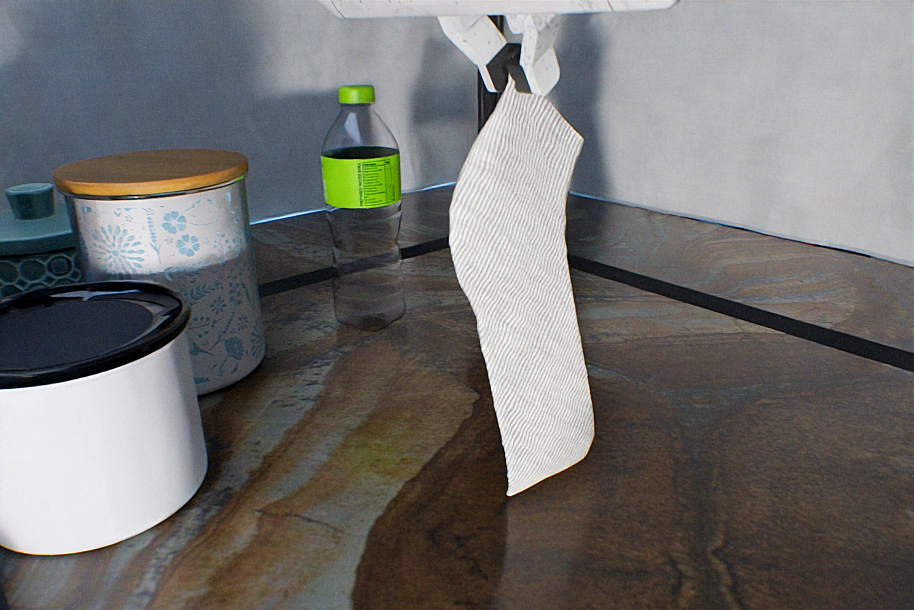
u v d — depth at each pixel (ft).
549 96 3.597
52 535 1.193
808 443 1.500
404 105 3.541
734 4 2.777
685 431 1.550
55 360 1.160
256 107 3.064
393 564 1.188
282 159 3.213
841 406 1.638
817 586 1.128
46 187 1.857
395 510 1.318
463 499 1.344
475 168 1.123
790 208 2.807
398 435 1.553
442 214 3.277
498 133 1.121
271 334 2.061
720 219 3.059
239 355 1.745
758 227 2.933
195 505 1.340
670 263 2.588
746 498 1.334
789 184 2.785
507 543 1.231
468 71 3.751
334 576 1.164
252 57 2.993
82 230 1.565
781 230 2.856
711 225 3.039
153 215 1.526
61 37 2.539
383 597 1.121
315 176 3.329
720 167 2.995
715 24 2.854
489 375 1.218
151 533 1.269
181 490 1.314
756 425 1.568
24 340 1.235
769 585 1.131
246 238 1.725
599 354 1.907
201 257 1.604
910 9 2.347
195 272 1.604
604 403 1.667
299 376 1.817
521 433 1.265
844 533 1.241
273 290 2.391
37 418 1.114
